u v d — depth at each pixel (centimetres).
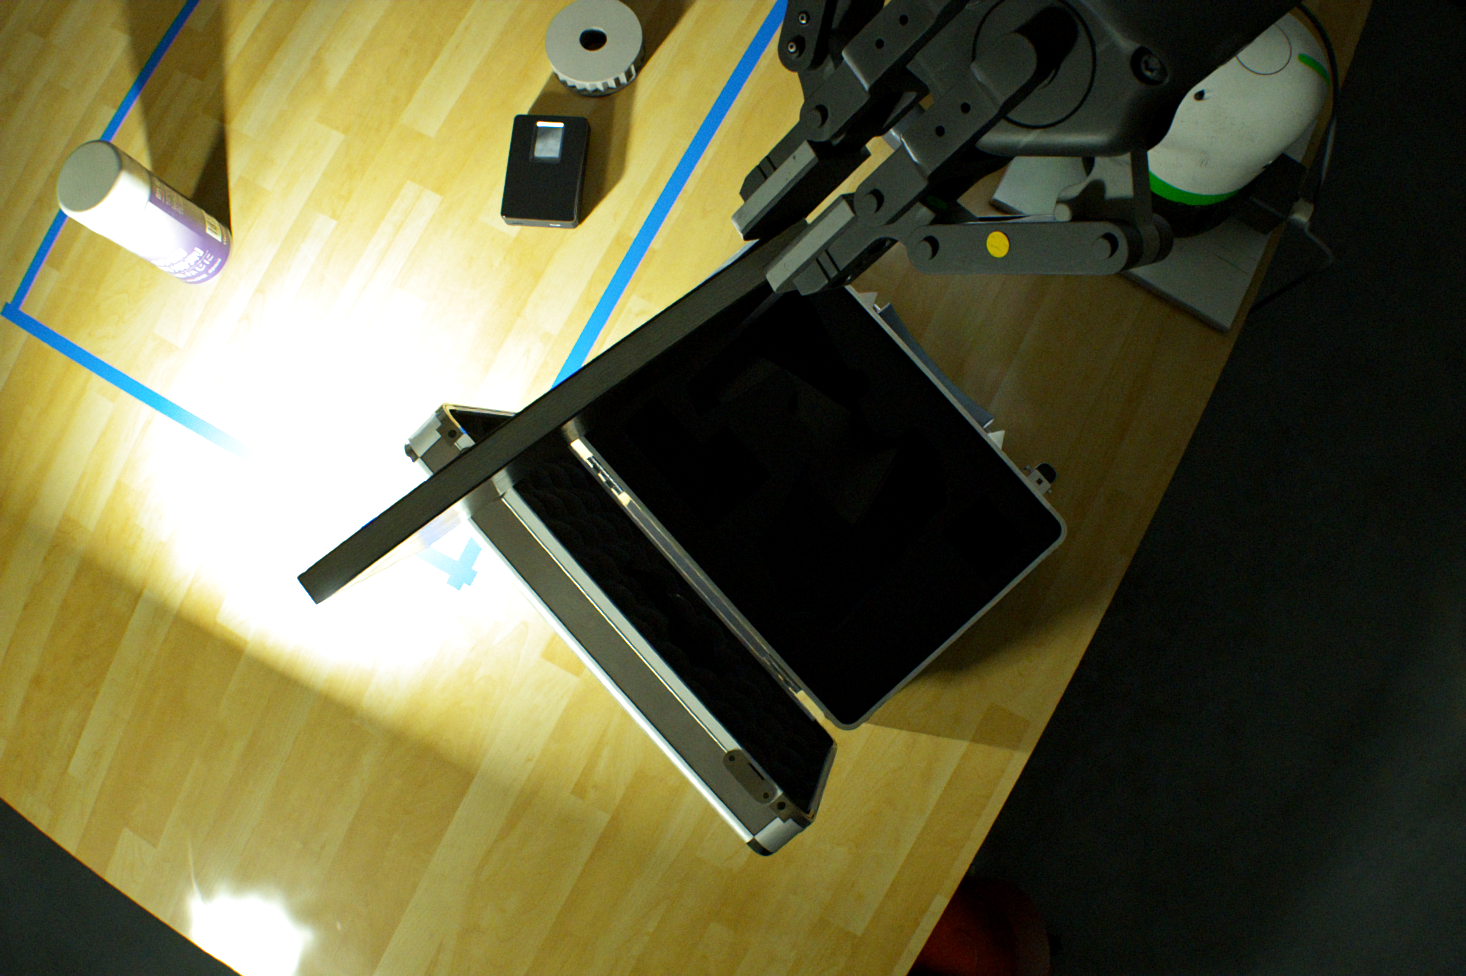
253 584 108.0
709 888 106.1
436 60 111.3
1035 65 26.8
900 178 30.9
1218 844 185.7
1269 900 185.0
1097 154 27.7
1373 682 187.3
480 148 110.7
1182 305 108.6
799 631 98.2
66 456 108.9
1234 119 86.1
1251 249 108.3
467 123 110.8
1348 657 187.6
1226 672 187.5
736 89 110.9
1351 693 187.2
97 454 108.9
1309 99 84.6
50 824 106.4
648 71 111.1
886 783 106.7
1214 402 190.4
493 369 109.2
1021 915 167.8
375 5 111.8
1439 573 188.4
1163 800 186.2
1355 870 185.2
